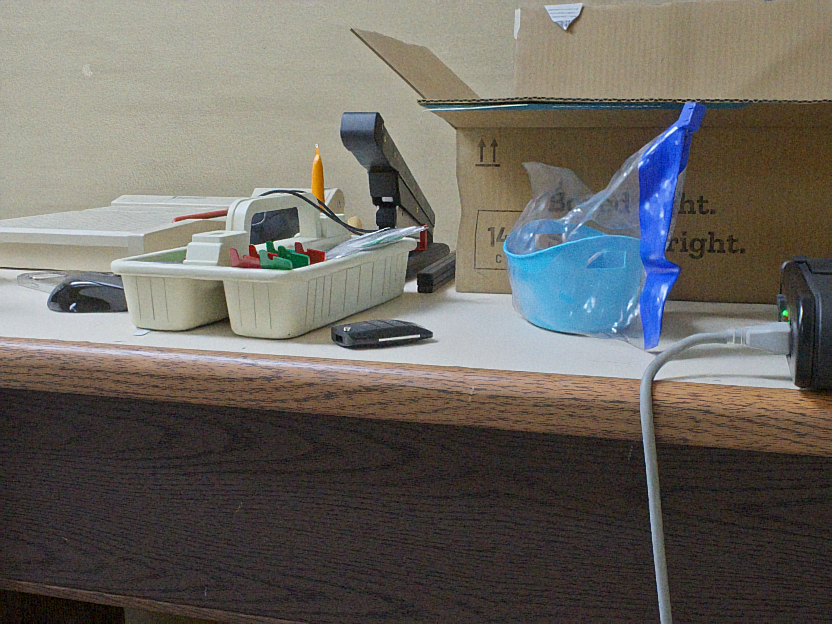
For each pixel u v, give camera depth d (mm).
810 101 879
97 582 1325
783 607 1073
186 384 849
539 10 1414
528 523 1141
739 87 1338
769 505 1061
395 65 1139
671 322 971
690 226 1069
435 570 1183
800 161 1032
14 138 1778
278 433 1214
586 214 1094
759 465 1057
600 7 1395
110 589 1321
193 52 1655
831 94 1313
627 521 1108
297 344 881
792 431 714
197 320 940
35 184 1781
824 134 1022
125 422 1274
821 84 1316
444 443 1155
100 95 1716
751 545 1073
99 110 1721
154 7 1662
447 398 785
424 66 1277
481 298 1107
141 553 1298
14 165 1787
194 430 1247
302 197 1034
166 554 1287
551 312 914
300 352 851
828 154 1024
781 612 1075
